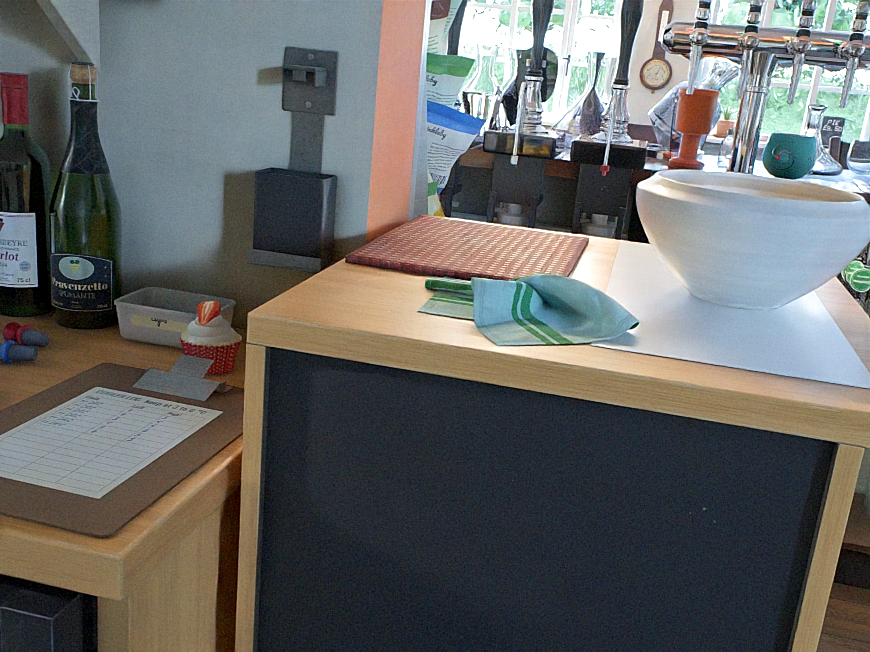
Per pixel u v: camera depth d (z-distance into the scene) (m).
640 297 0.964
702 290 0.955
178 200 1.215
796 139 2.259
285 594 0.867
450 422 0.781
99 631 0.746
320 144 1.145
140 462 0.825
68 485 0.773
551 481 0.773
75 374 1.024
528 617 0.811
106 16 1.172
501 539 0.798
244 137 1.170
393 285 0.923
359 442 0.806
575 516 0.776
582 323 0.841
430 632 0.840
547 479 0.773
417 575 0.827
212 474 0.824
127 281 1.265
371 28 1.096
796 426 0.701
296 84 1.133
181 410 0.945
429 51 1.458
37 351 1.043
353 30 1.102
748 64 2.086
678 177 1.051
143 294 1.194
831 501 0.711
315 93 1.130
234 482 0.872
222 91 1.161
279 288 1.213
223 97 1.163
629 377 0.722
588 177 2.268
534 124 2.349
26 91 1.143
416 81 1.284
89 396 0.959
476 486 0.790
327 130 1.141
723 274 0.911
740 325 0.890
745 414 0.708
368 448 0.806
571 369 0.732
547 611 0.805
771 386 0.724
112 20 1.171
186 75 1.167
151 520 0.737
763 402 0.703
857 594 2.534
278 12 1.118
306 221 1.118
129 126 1.204
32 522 0.719
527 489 0.780
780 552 0.742
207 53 1.153
